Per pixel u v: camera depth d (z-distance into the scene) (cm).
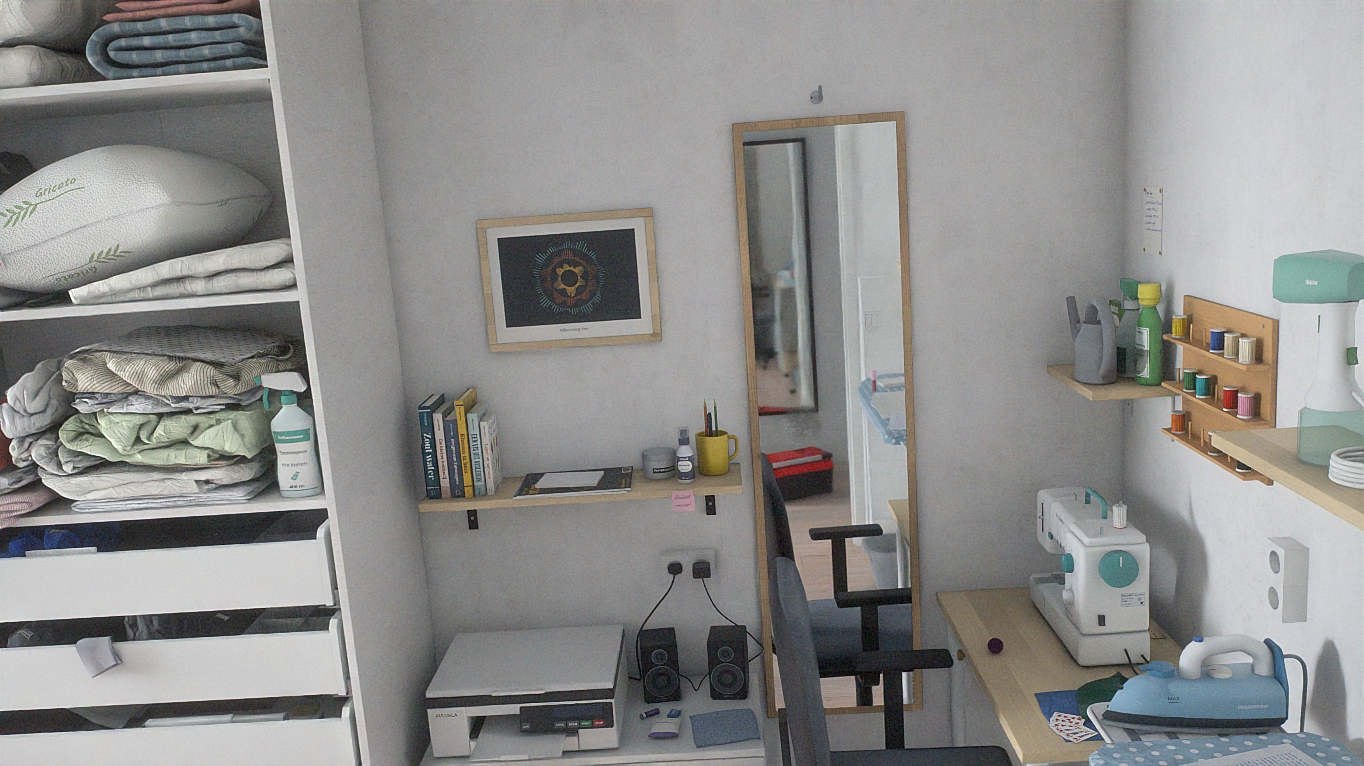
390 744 252.8
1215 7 216.4
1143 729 189.2
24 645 240.7
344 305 241.0
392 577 262.6
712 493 266.7
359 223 255.0
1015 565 289.0
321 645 234.5
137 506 230.7
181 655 235.8
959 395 281.0
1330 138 179.6
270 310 278.6
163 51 215.2
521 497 267.2
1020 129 268.3
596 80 268.7
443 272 278.5
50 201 221.8
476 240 276.7
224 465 230.1
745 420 283.6
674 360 281.2
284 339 260.8
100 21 231.9
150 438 227.4
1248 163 207.4
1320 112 182.0
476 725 264.7
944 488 285.6
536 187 273.9
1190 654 188.3
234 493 229.4
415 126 271.9
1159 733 188.5
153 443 227.6
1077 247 273.2
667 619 294.4
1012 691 233.9
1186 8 229.2
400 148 273.0
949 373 280.0
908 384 278.5
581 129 271.0
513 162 272.9
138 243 223.9
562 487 271.4
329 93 240.0
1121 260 273.5
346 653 238.4
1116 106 266.6
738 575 291.5
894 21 264.3
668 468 275.8
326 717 265.2
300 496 231.1
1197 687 186.8
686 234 275.1
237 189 253.5
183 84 213.8
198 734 239.1
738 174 269.9
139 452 228.1
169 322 279.9
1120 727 191.4
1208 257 226.8
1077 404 280.6
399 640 264.8
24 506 228.9
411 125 271.8
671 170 272.3
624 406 283.8
